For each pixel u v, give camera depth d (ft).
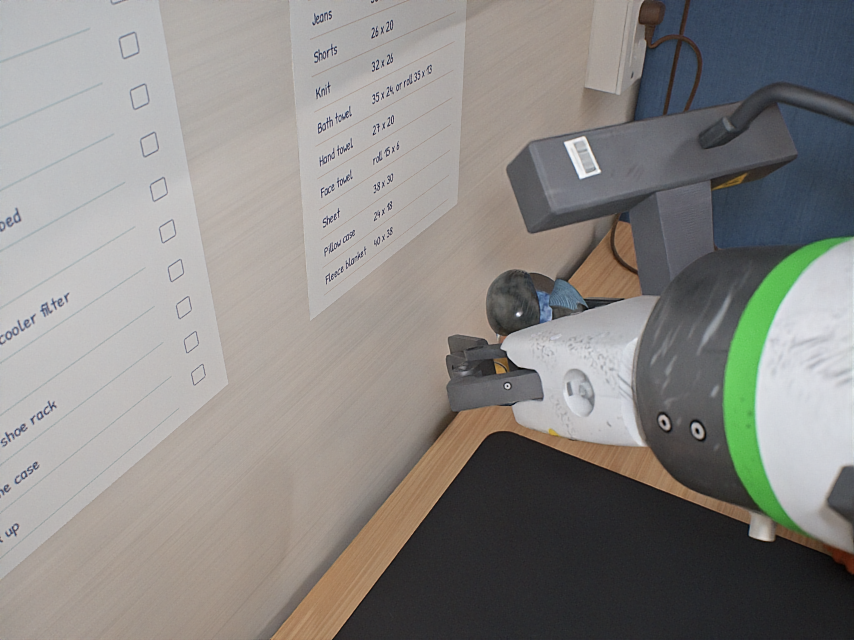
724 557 2.224
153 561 1.668
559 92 2.834
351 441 2.281
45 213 1.187
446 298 2.541
